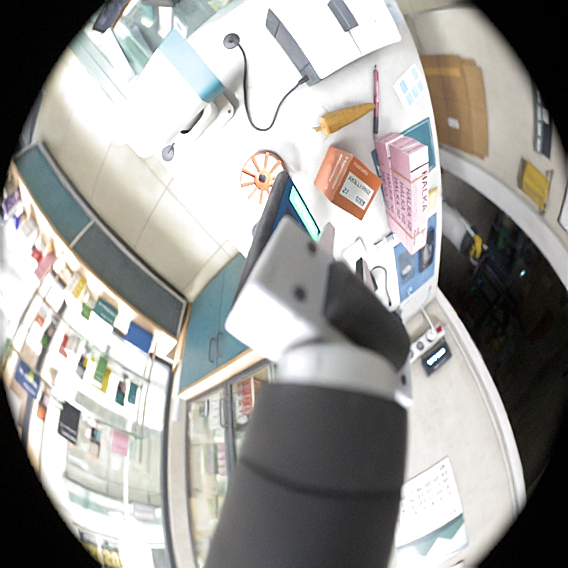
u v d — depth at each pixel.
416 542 0.217
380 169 0.308
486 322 2.389
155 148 0.106
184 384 0.988
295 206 0.203
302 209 0.218
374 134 0.265
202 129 0.200
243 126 0.235
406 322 0.753
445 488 0.290
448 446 0.380
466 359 0.482
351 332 0.073
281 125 0.246
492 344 2.200
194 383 0.917
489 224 1.888
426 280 0.586
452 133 0.779
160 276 1.384
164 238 1.205
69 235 0.566
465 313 2.999
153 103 0.080
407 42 0.141
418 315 0.726
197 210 1.162
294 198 0.204
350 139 0.274
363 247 0.418
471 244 1.056
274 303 0.062
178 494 0.762
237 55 0.161
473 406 0.381
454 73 0.413
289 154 0.279
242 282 0.127
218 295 1.238
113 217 0.944
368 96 0.224
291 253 0.078
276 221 0.165
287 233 0.082
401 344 0.080
